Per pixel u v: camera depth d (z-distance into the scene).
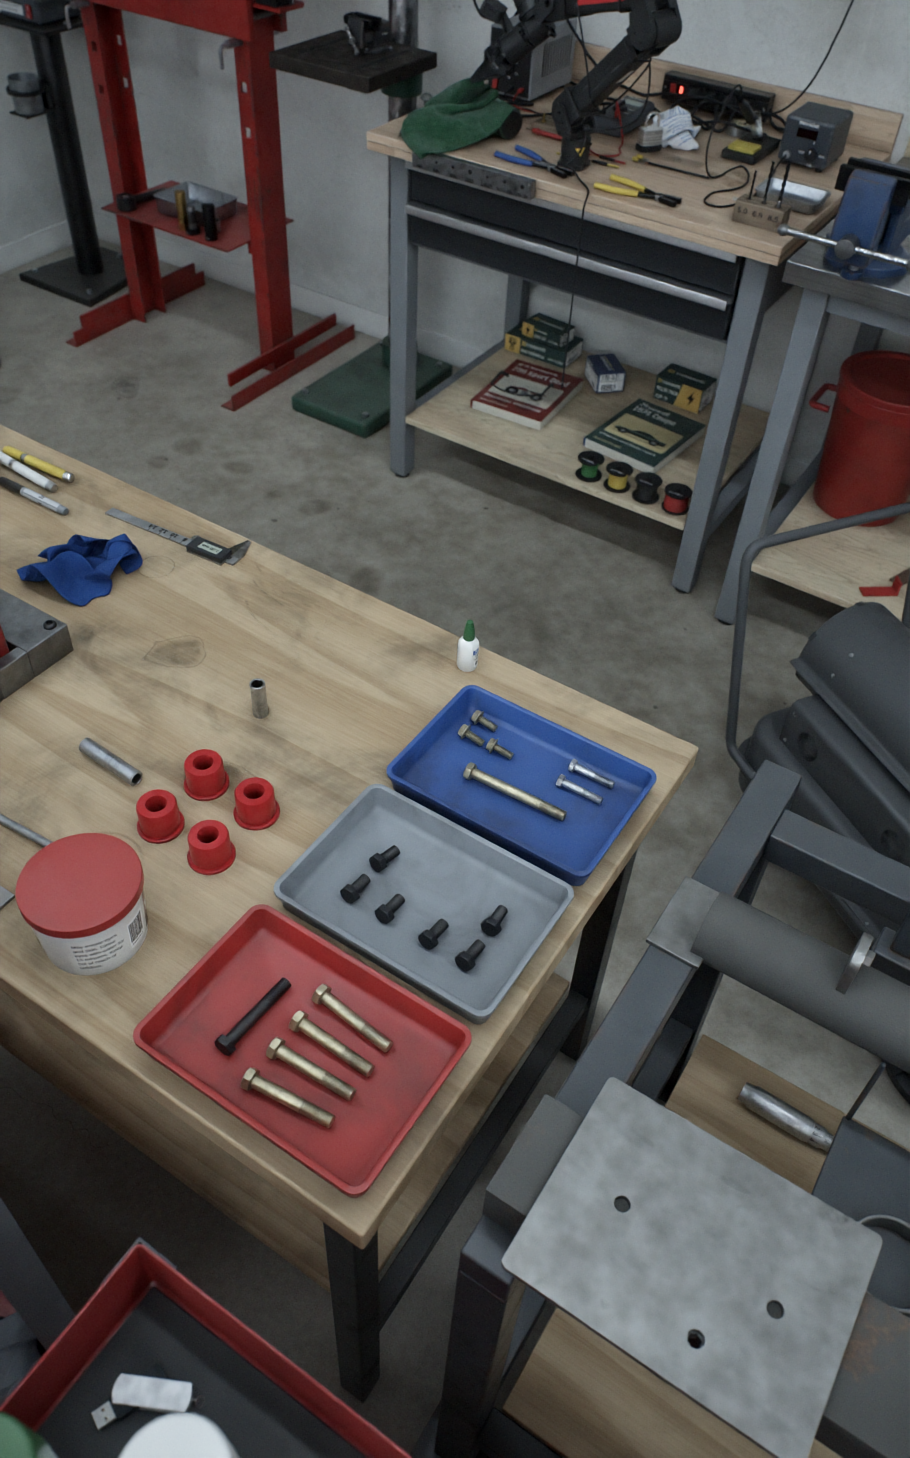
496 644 2.594
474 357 3.486
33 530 1.601
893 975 1.158
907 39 2.374
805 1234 0.884
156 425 3.204
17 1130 1.721
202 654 1.431
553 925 1.119
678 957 1.130
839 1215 0.896
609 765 1.304
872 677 1.891
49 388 3.322
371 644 1.462
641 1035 1.070
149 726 1.335
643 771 1.280
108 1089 1.550
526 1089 1.600
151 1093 1.030
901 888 1.213
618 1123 0.942
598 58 2.729
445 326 3.490
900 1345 0.835
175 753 1.306
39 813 1.232
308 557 2.795
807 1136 1.532
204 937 1.129
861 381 2.495
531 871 1.170
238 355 3.526
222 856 1.178
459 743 1.337
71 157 3.548
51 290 3.761
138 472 3.028
